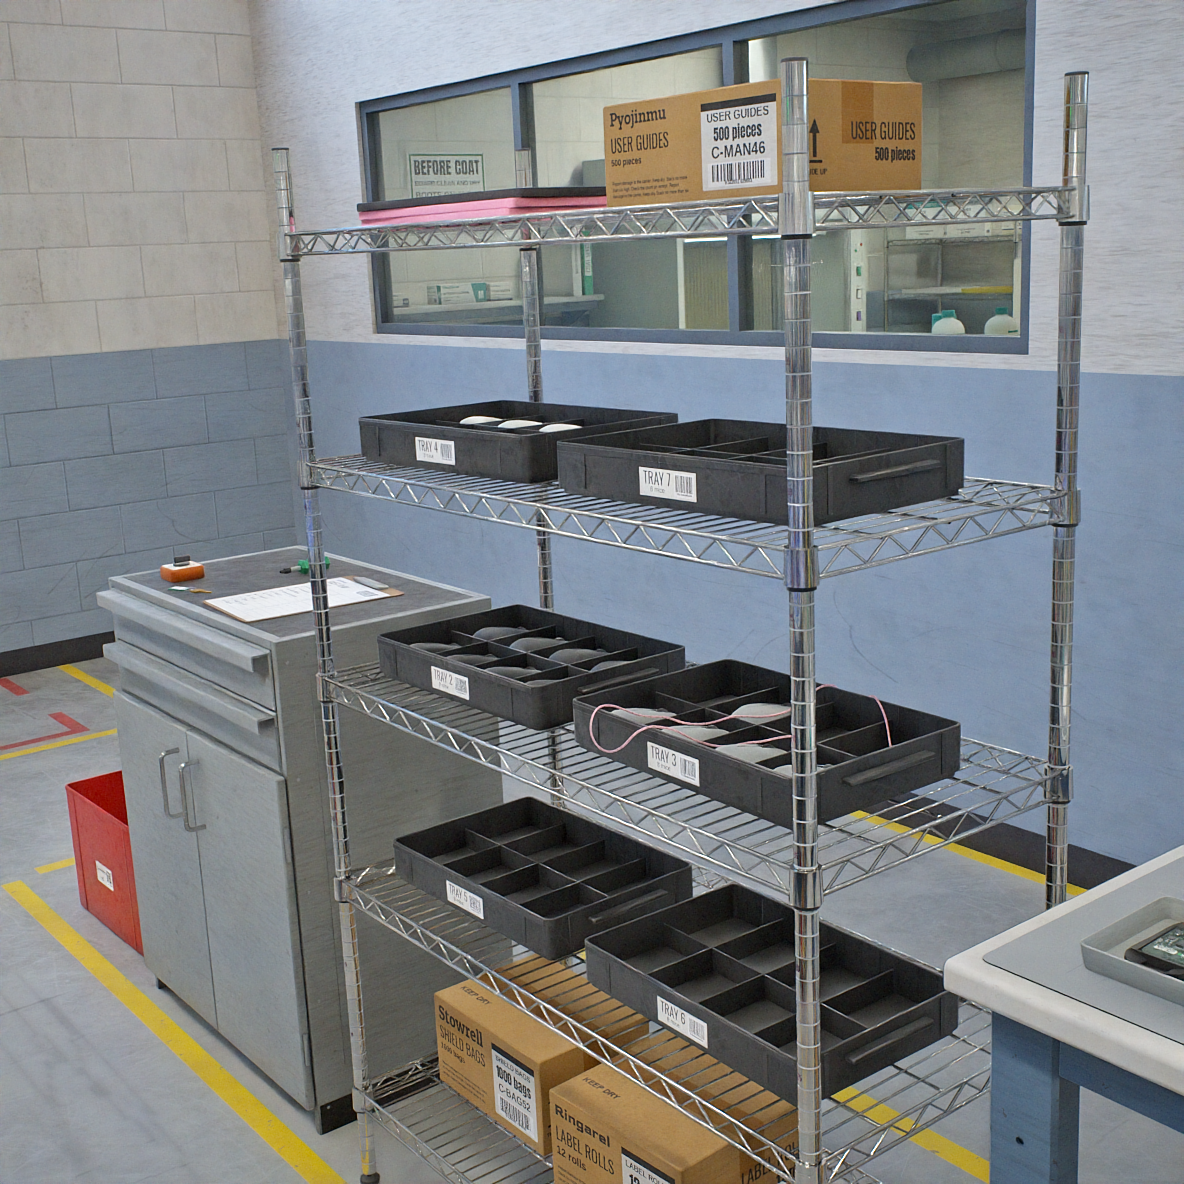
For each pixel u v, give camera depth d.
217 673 2.716
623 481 1.786
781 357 4.070
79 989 3.309
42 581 5.939
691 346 4.348
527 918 2.139
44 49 5.653
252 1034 2.839
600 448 1.807
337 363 6.032
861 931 3.409
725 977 2.024
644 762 1.854
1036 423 3.463
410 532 5.804
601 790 1.815
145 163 5.946
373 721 2.651
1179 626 3.263
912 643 3.875
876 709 1.905
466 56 4.979
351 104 5.606
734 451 1.930
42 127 5.689
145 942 3.245
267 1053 2.795
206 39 6.024
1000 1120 1.430
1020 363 3.469
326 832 2.625
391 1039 2.777
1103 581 3.394
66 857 4.056
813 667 1.511
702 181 1.668
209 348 6.220
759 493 1.616
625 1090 2.191
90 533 6.029
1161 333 3.179
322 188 5.885
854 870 3.738
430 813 2.755
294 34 5.851
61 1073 2.968
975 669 3.727
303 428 2.278
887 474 1.625
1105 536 3.370
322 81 5.744
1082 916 1.477
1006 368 3.502
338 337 5.989
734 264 4.180
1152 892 1.523
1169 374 3.181
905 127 1.673
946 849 3.839
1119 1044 1.263
